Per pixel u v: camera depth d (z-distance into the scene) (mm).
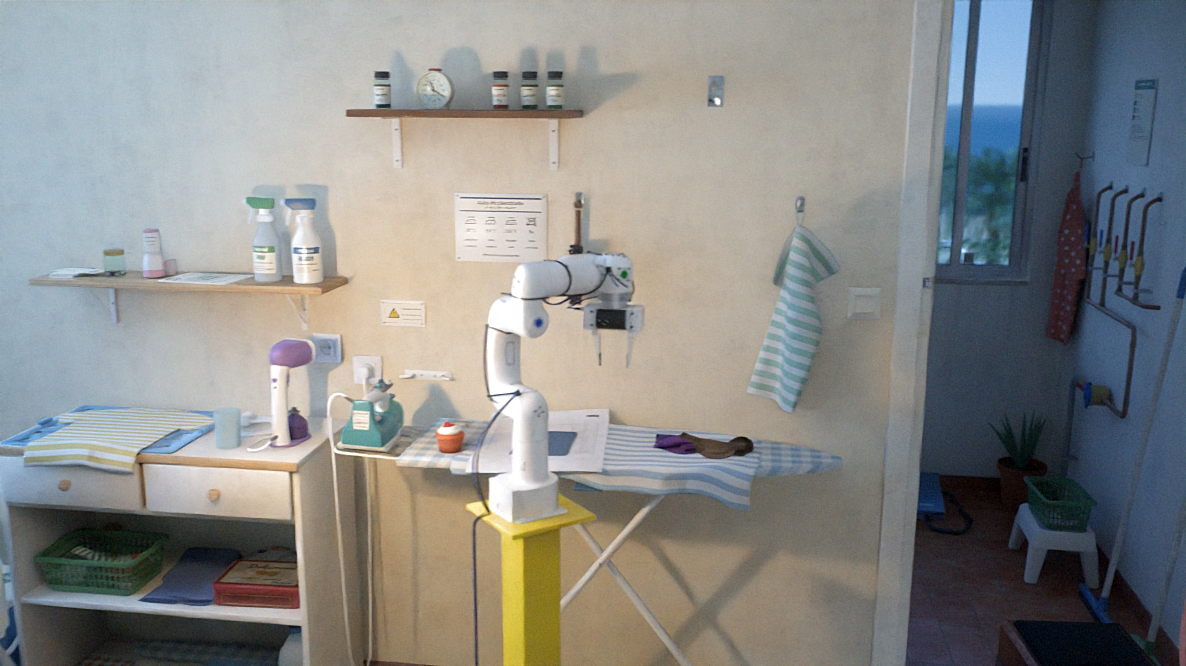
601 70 2832
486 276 3000
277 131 3001
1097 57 4448
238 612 2914
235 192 3058
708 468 2625
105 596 3005
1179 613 3414
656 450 2773
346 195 3011
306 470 2825
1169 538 3515
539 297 2325
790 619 3083
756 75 2776
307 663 2895
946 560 4227
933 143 2743
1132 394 3901
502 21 2843
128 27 3001
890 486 2941
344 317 3090
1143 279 3834
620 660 3192
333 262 3059
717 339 2940
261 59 2964
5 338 3270
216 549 3221
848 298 2853
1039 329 4796
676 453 2745
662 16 2779
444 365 3075
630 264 2443
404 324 3064
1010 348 4833
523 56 2855
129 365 3226
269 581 2955
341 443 2742
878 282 2842
